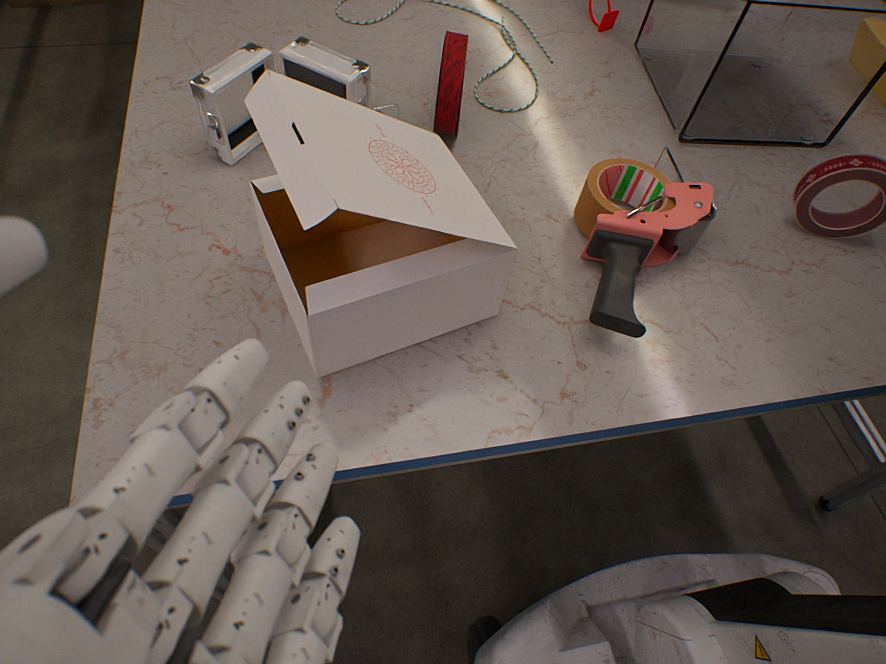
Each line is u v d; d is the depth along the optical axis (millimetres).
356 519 1225
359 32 854
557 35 904
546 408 538
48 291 1460
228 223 624
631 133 783
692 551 1257
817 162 790
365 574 1167
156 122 702
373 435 507
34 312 1422
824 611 532
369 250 621
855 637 451
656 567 914
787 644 523
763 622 569
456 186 520
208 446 137
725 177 752
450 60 649
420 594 1156
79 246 1547
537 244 652
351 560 171
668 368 577
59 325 1409
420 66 821
